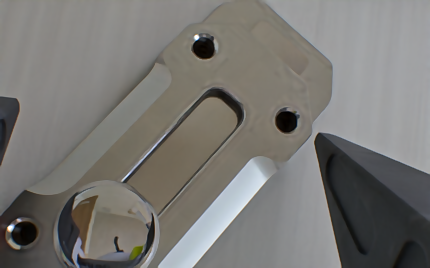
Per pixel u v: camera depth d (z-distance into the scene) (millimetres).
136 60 119
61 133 113
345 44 128
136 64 119
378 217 78
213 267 113
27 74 115
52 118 114
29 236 109
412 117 127
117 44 119
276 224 117
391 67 128
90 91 116
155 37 121
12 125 96
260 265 115
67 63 116
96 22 119
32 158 112
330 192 98
